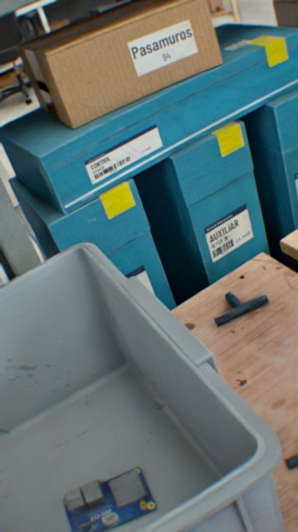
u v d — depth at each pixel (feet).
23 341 1.681
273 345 1.839
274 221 2.666
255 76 2.118
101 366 1.880
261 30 2.299
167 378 1.451
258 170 2.546
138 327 1.441
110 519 1.423
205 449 1.517
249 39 2.220
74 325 1.750
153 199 2.431
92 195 1.920
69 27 2.022
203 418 1.285
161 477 1.517
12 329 1.643
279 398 1.651
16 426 1.810
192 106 2.008
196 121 2.045
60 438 1.738
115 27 1.764
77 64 1.760
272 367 1.762
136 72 1.871
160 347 1.303
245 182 2.254
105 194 1.934
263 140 2.362
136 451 1.618
